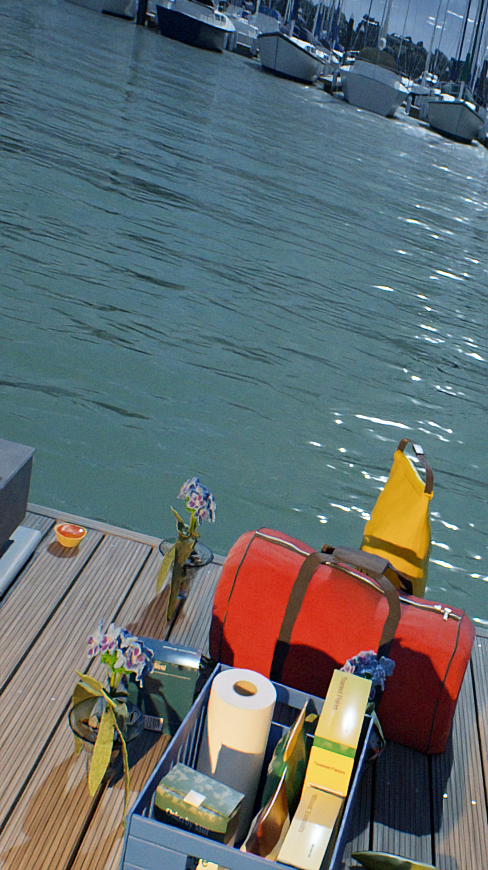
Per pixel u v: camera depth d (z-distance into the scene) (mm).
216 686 1655
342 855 1752
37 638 2061
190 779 1449
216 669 1722
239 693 1697
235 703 1631
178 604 2325
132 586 2358
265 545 2148
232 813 1421
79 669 1994
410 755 2100
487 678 2488
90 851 1595
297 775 1633
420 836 1884
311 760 1545
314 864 1398
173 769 1456
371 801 1980
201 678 2100
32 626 2067
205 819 1403
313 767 1548
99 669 2013
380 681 1857
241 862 1366
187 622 2271
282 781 1545
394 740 2117
